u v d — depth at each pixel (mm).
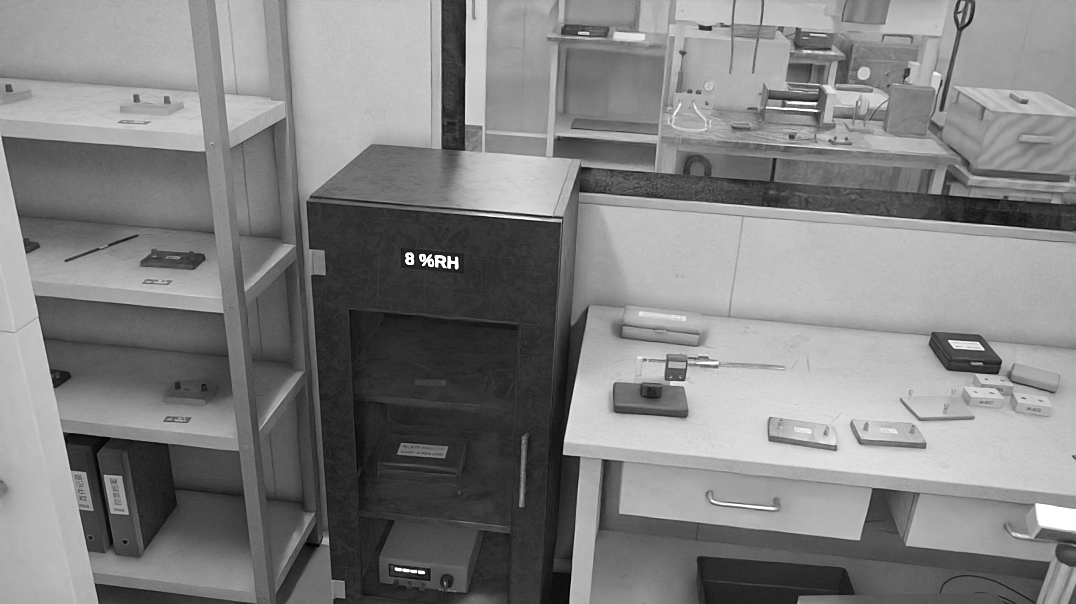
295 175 2083
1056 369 1943
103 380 2185
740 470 1580
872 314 2071
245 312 1878
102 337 2352
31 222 2188
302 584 2371
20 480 1162
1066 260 1966
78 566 1239
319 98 2017
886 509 2281
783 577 2186
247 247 2104
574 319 2167
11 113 1779
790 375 1863
